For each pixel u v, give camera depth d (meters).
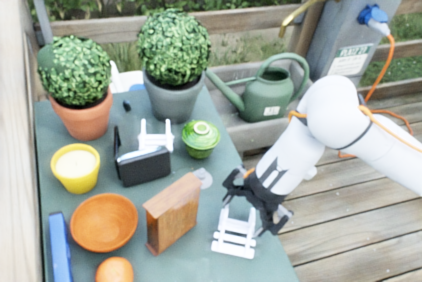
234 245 0.782
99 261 0.730
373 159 0.571
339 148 0.556
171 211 0.661
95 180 0.818
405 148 0.563
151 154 0.804
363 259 1.627
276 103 1.561
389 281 1.578
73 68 0.750
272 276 0.749
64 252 0.681
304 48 1.774
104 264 0.677
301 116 0.566
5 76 0.796
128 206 0.767
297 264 1.578
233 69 1.713
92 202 0.761
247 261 0.763
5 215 0.597
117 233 0.762
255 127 1.490
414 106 2.331
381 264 1.623
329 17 1.612
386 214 1.791
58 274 0.655
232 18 1.547
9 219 0.594
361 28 1.602
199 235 0.787
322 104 0.523
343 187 1.881
